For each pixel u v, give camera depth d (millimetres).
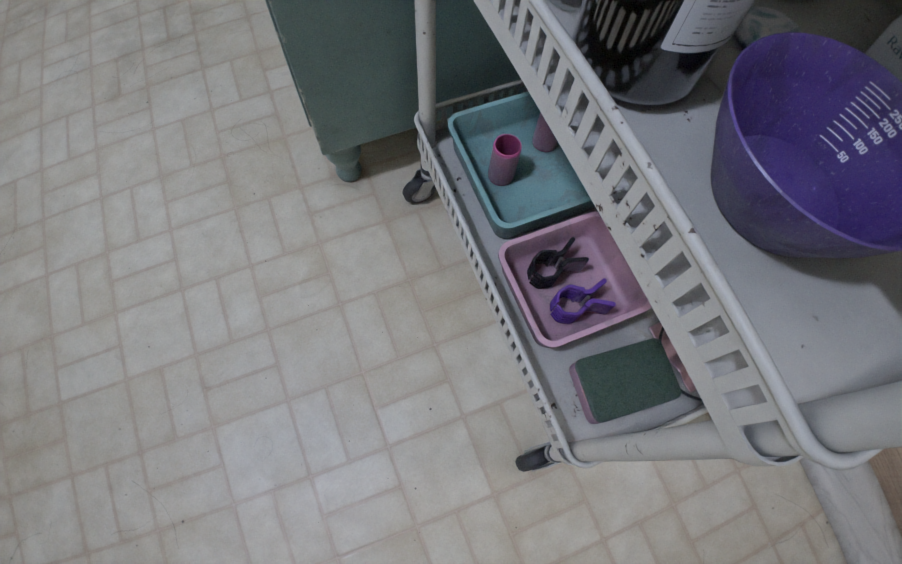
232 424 611
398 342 656
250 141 767
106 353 637
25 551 537
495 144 544
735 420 185
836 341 210
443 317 671
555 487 595
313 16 448
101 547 548
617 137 198
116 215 714
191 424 609
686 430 242
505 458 606
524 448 611
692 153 245
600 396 473
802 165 240
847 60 208
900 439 119
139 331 650
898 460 610
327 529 570
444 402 629
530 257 555
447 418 622
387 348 653
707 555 567
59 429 597
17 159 749
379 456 603
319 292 679
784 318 213
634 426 494
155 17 870
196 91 803
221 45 843
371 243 708
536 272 511
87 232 702
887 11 301
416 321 667
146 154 755
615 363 485
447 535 572
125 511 566
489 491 592
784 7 292
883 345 210
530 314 488
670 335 211
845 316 215
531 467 562
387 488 590
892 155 209
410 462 601
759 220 197
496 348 657
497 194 585
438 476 596
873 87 208
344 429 613
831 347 209
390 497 586
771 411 163
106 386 621
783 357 207
